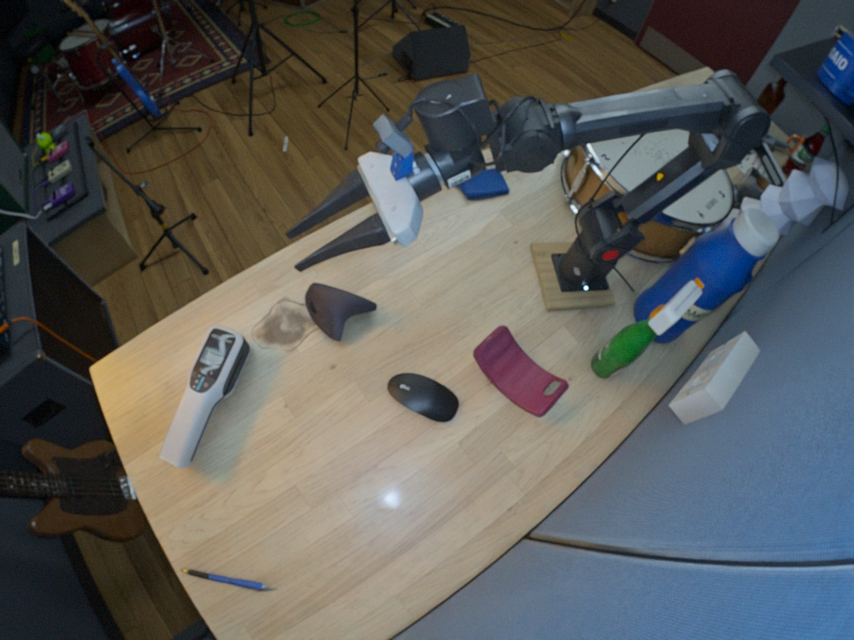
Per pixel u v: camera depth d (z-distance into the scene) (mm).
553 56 2788
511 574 441
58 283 1178
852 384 206
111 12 1988
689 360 701
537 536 524
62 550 1011
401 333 671
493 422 621
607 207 621
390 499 556
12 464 1002
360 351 651
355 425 599
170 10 2835
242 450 562
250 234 1798
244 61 2424
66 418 1059
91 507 878
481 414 625
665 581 217
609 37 3136
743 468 261
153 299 1607
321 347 647
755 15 2094
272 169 1984
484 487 576
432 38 2255
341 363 639
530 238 783
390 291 703
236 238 1782
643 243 755
